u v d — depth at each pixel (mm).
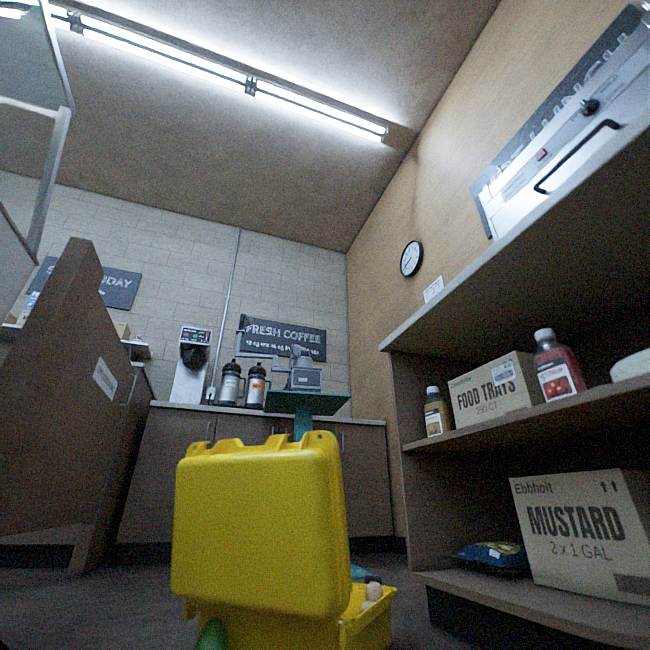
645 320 1034
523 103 1780
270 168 3210
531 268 860
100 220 3307
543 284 924
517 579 838
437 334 1195
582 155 738
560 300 997
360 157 3112
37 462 911
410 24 2225
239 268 3632
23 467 808
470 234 2028
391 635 817
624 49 686
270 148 3026
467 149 2196
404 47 2341
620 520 647
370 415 2892
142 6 2127
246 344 3217
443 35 2279
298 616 554
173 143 2969
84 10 2133
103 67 2431
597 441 987
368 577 888
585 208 683
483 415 976
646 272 875
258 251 3838
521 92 1807
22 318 2417
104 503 1592
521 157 916
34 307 833
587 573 683
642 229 735
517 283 919
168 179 3304
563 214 698
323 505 594
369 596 781
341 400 1977
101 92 2583
